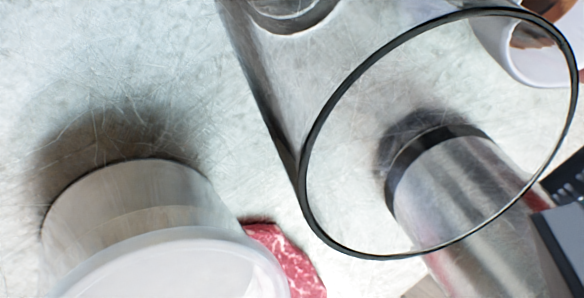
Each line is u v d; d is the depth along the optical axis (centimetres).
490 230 35.9
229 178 39.3
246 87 36.1
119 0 31.2
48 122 33.4
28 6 30.0
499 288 34.3
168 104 35.1
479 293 35.2
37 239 37.2
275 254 42.8
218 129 37.1
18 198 35.3
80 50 31.9
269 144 38.9
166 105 35.1
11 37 30.5
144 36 32.6
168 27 32.7
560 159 48.5
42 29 30.8
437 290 209.5
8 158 33.8
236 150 38.3
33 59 31.4
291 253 43.3
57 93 32.7
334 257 46.4
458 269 36.5
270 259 42.8
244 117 37.2
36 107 32.8
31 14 30.2
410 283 50.9
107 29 31.8
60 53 31.7
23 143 33.6
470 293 35.8
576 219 9.9
